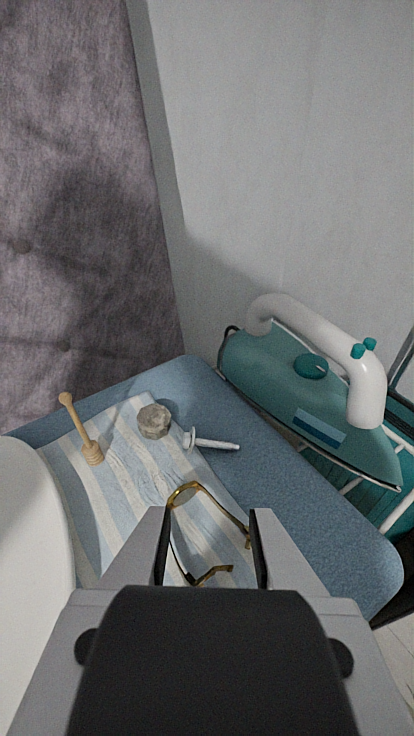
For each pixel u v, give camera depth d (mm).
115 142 533
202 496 342
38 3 422
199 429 407
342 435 362
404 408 827
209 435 400
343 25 707
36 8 423
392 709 53
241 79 716
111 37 470
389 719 52
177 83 659
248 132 795
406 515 760
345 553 299
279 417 419
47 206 531
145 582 99
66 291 604
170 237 852
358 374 318
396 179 736
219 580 288
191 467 367
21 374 634
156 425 381
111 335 693
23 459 367
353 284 938
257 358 421
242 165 838
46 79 460
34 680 58
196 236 891
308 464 367
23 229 531
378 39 664
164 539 122
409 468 716
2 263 538
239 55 687
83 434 344
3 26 419
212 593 55
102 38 466
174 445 389
